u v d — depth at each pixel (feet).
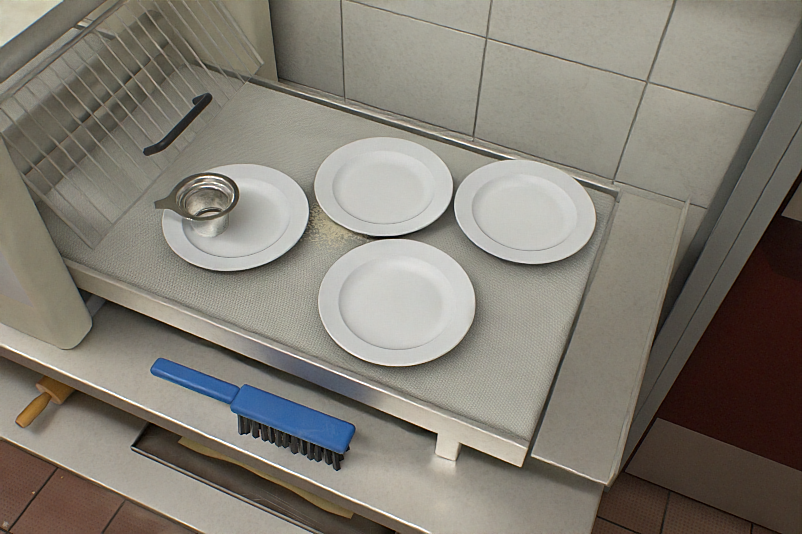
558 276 3.338
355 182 3.635
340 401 3.373
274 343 3.054
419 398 2.948
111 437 5.485
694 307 4.198
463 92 4.119
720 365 4.766
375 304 3.183
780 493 5.489
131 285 3.215
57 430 5.506
